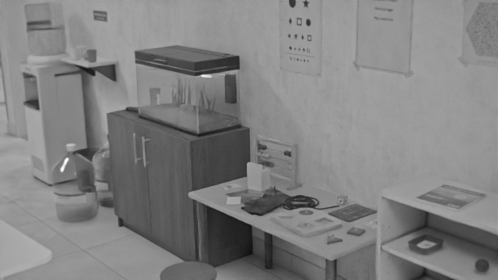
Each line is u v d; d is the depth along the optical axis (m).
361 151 3.154
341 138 3.237
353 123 3.160
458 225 2.773
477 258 2.598
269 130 3.634
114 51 4.762
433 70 2.767
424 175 2.844
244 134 3.716
